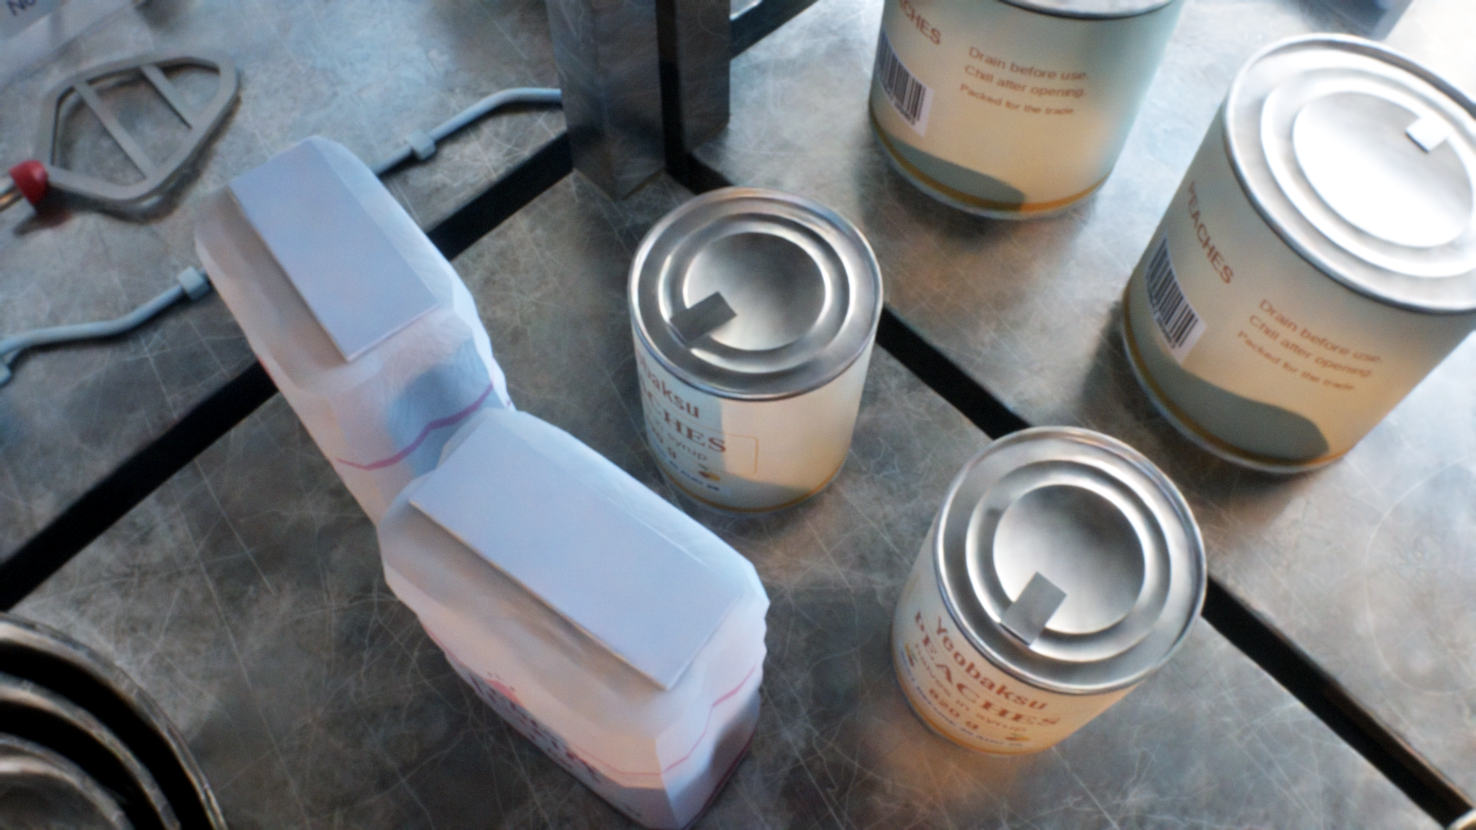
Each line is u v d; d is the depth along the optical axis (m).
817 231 0.448
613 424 0.533
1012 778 0.454
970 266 0.582
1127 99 0.531
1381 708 0.468
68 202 0.597
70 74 0.649
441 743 0.457
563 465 0.314
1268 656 0.502
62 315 0.559
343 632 0.479
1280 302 0.431
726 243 0.445
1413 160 0.435
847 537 0.507
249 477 0.515
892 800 0.450
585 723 0.284
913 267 0.581
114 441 0.522
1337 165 0.431
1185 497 0.519
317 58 0.652
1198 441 0.530
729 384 0.413
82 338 0.548
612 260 0.579
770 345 0.422
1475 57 0.683
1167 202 0.607
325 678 0.469
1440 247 0.412
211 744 0.452
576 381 0.544
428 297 0.339
